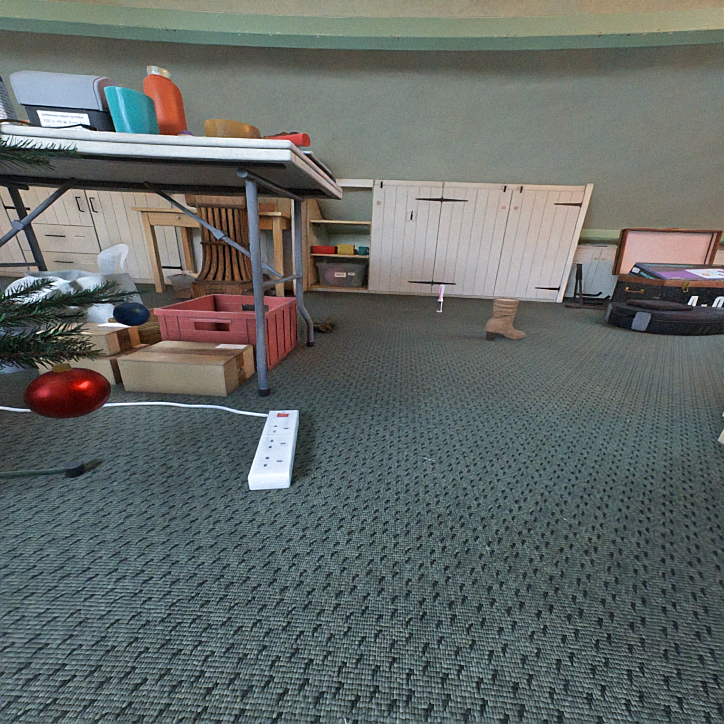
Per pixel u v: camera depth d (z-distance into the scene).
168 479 0.617
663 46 1.764
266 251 3.070
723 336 1.968
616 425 0.881
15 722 0.322
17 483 0.600
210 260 2.161
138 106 0.717
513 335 1.680
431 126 2.267
